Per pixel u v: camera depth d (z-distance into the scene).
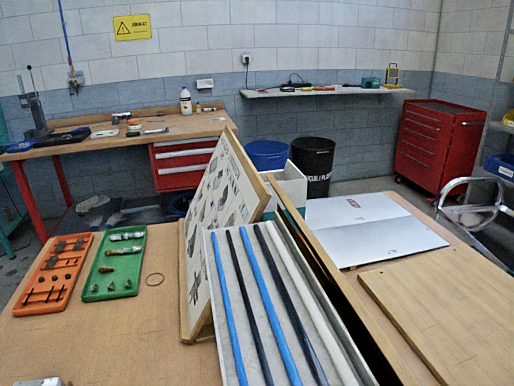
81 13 2.031
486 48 2.259
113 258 0.748
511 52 2.048
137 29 2.178
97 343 0.515
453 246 0.718
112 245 0.801
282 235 0.382
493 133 2.341
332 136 2.981
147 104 2.451
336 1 2.420
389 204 0.962
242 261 0.337
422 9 2.605
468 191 2.311
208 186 0.748
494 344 0.454
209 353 0.502
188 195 2.656
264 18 2.363
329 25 2.500
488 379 0.400
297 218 0.361
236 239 0.377
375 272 0.653
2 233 1.992
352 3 2.454
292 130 2.857
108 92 2.331
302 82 2.676
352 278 0.665
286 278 0.310
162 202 2.556
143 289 0.650
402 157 2.953
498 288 0.572
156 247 0.797
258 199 0.439
